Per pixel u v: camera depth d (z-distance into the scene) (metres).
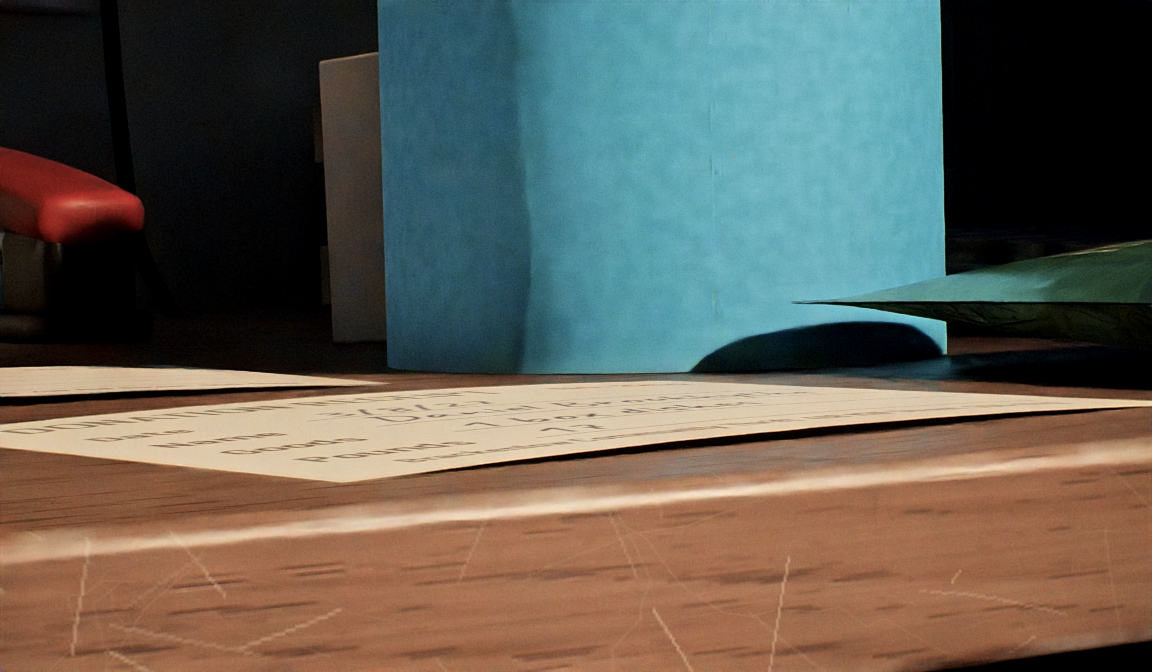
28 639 0.236
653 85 0.476
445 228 0.496
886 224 0.494
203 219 1.056
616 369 0.479
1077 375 0.440
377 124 0.639
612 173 0.477
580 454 0.306
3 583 0.235
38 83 1.018
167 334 0.756
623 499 0.270
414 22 0.501
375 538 0.255
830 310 0.485
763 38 0.478
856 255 0.488
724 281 0.478
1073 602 0.302
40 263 0.713
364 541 0.254
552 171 0.481
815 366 0.484
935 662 0.292
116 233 0.718
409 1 0.503
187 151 1.052
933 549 0.291
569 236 0.480
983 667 1.064
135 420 0.368
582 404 0.372
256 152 1.068
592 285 0.479
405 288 0.510
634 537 0.270
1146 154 0.789
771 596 0.280
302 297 1.080
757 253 0.479
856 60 0.488
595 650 0.268
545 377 0.475
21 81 1.015
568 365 0.481
